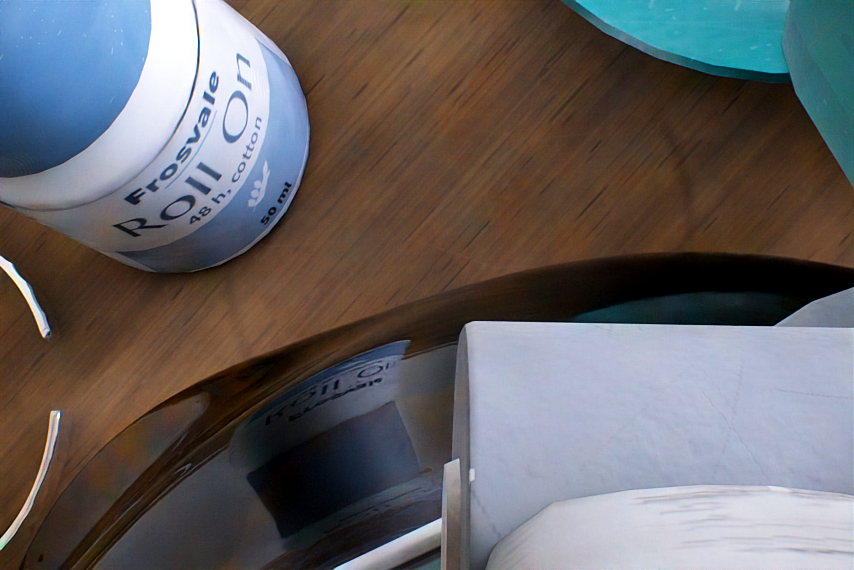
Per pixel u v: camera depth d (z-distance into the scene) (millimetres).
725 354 77
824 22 133
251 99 328
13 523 351
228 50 321
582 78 342
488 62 348
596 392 75
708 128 334
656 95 338
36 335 363
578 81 342
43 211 315
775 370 76
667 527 69
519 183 342
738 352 77
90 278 362
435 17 352
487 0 350
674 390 75
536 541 70
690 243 331
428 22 353
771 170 329
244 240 346
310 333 348
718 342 78
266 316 351
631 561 67
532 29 347
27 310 365
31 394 361
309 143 355
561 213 339
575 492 73
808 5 134
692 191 333
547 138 342
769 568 67
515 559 70
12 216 369
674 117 336
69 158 299
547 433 74
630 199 335
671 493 70
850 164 136
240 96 324
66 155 298
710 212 331
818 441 74
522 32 347
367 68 354
